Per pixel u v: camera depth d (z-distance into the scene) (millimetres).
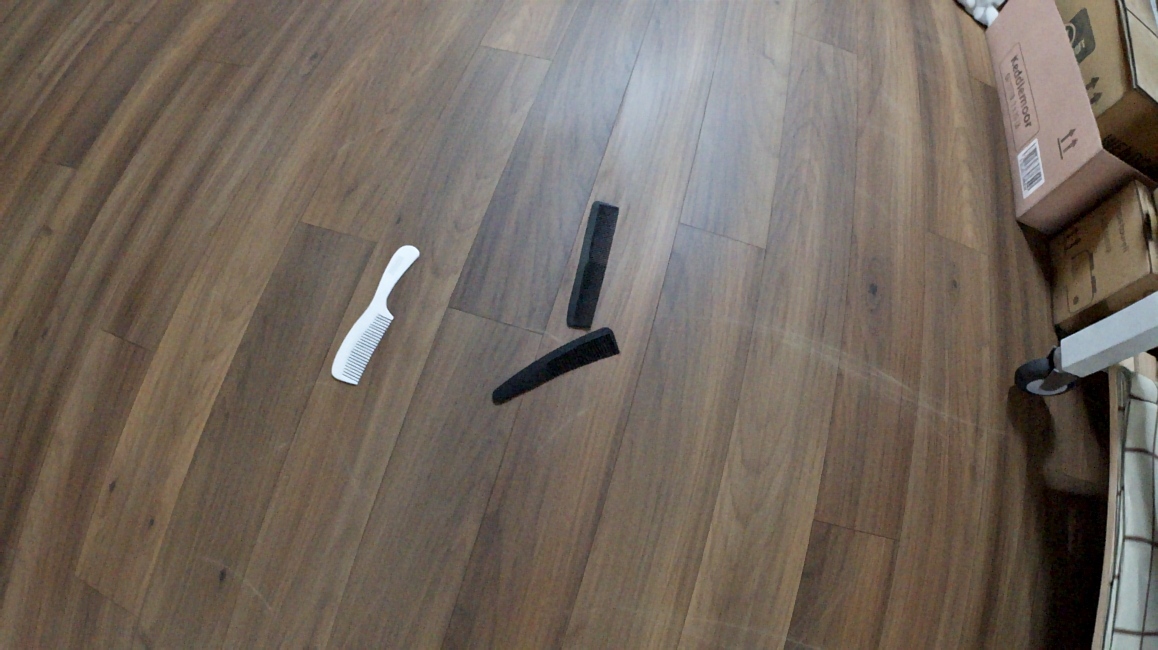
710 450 682
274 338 711
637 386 706
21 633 548
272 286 736
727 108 862
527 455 674
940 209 818
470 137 825
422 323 725
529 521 648
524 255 761
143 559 604
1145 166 694
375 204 782
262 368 697
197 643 575
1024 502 662
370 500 648
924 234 800
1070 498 663
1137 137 653
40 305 714
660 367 715
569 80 869
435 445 674
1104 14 639
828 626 611
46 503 616
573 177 805
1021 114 836
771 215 797
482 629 604
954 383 719
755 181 815
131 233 760
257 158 807
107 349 696
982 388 718
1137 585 434
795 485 669
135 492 633
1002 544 643
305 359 703
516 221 778
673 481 668
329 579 615
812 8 966
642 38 909
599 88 865
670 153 826
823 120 865
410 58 879
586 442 681
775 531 650
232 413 675
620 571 632
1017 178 831
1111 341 518
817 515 657
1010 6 888
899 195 822
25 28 952
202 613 589
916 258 784
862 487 669
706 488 666
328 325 720
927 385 717
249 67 874
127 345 699
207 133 824
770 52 913
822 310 749
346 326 720
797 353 727
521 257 760
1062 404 713
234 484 645
